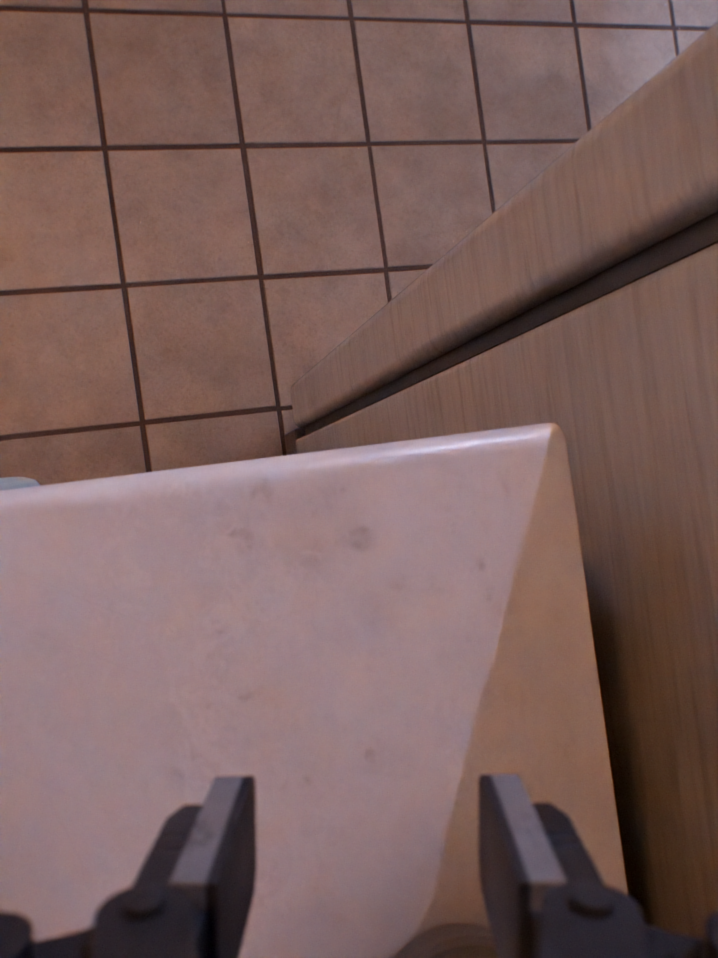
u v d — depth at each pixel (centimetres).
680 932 35.9
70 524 24.9
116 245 114.1
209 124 118.3
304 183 121.9
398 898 27.4
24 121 111.3
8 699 24.3
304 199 121.8
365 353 70.9
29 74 111.7
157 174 115.9
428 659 28.0
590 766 29.5
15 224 110.5
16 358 109.9
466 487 28.6
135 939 9.3
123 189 114.5
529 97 132.9
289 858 26.4
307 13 123.0
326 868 26.7
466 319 49.5
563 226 37.5
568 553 29.6
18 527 24.5
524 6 133.3
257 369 118.9
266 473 26.7
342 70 124.2
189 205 117.0
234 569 26.3
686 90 28.7
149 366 114.7
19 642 24.4
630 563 35.9
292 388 104.8
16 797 24.2
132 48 115.6
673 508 32.5
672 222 30.9
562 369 39.3
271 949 26.1
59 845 24.5
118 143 114.6
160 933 9.4
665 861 36.3
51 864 24.4
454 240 128.3
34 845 24.3
